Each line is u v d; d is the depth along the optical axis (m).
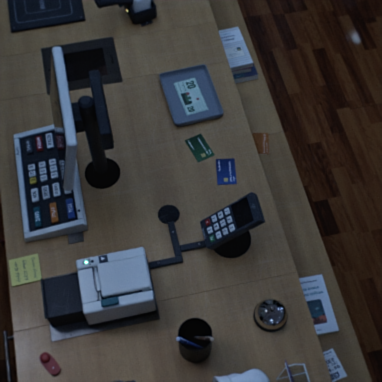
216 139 1.941
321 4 3.481
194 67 2.053
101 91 1.619
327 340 1.899
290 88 3.202
